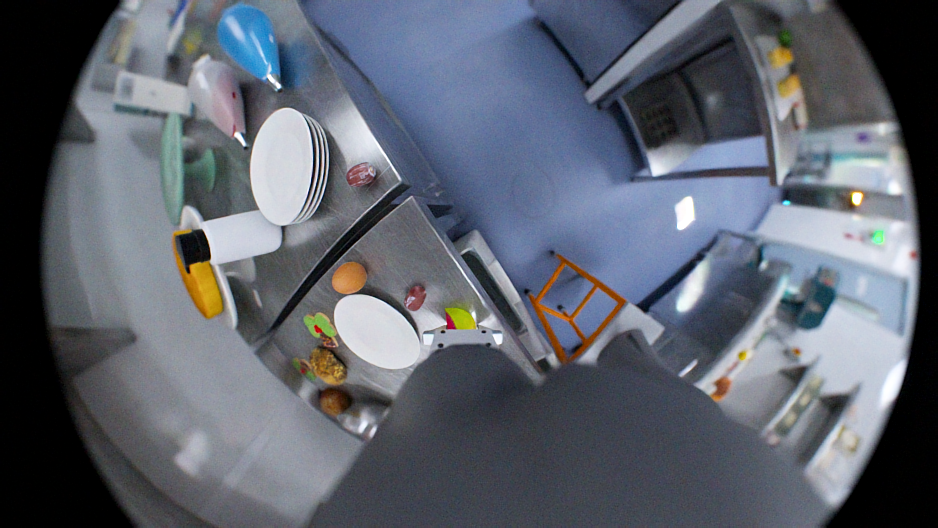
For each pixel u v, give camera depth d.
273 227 0.187
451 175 1.011
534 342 0.625
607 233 1.111
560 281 1.222
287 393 0.278
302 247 0.221
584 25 0.436
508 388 0.064
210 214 0.189
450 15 0.634
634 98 0.635
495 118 0.902
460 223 1.100
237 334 0.230
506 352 0.276
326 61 0.132
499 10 0.618
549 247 1.145
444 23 0.659
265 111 0.143
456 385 0.066
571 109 0.864
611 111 0.845
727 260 0.820
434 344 0.159
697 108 0.583
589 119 0.878
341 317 0.243
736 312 0.538
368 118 0.186
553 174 1.003
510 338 0.267
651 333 0.514
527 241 1.134
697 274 0.978
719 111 0.446
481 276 0.689
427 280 0.235
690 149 0.690
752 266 0.610
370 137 0.177
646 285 1.248
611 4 0.259
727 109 0.386
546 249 1.150
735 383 0.466
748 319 0.442
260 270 0.235
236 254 0.131
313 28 0.110
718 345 0.530
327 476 0.205
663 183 0.976
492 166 0.995
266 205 0.160
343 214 0.207
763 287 0.432
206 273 0.115
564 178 1.008
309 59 0.125
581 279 1.219
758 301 0.430
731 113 0.376
